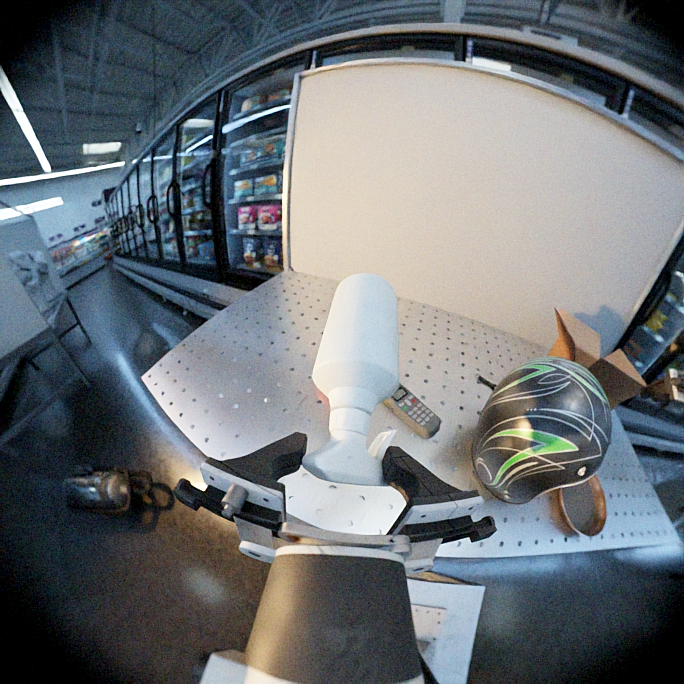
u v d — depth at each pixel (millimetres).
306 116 519
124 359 1214
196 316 1869
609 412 111
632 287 272
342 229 777
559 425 152
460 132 396
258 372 485
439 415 424
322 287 853
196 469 767
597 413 118
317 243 850
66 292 873
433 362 559
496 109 274
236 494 62
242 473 76
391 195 635
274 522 62
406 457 129
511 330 701
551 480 135
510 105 238
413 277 776
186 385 414
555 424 157
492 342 652
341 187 679
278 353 544
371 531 228
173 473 688
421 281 772
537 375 224
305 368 512
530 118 232
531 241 496
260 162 1052
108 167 3071
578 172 243
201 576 286
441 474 311
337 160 617
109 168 3149
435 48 262
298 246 890
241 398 419
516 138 310
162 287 1950
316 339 601
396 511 258
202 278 1679
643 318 338
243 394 429
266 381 467
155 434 831
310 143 597
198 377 450
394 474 120
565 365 199
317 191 718
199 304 1671
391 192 629
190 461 792
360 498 288
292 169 688
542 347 652
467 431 386
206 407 381
